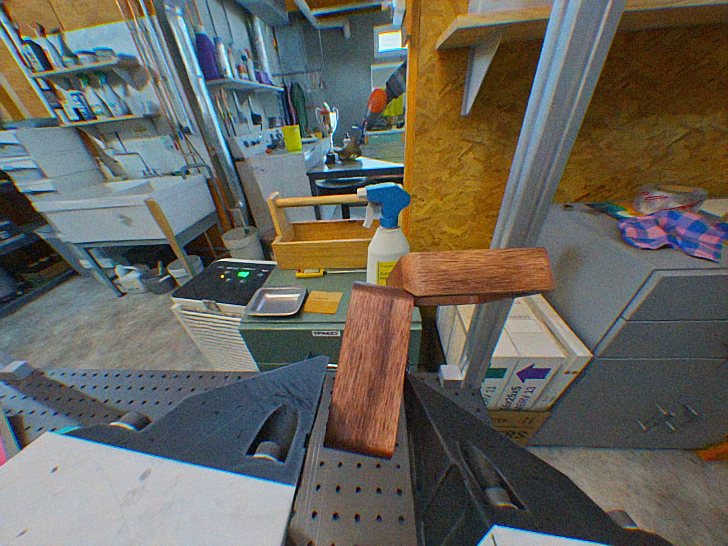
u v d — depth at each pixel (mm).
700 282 463
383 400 80
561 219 721
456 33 470
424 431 74
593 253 612
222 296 812
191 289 862
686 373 621
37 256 2556
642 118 650
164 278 2027
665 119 647
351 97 3847
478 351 333
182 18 1553
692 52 567
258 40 2606
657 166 713
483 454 61
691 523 751
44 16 1544
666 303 498
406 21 558
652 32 554
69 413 407
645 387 667
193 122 1846
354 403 80
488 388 711
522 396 723
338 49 3521
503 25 442
